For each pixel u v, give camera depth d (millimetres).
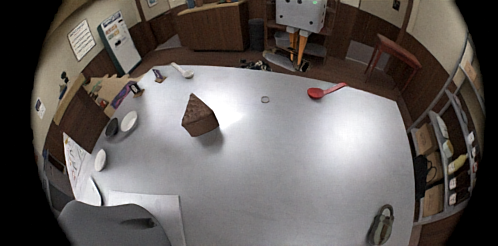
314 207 234
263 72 493
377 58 1325
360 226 186
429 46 704
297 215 228
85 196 163
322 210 227
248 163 302
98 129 344
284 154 311
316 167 286
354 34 2580
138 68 2457
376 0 1620
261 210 240
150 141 341
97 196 187
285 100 408
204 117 307
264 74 486
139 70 2377
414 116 1199
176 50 2660
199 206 243
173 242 178
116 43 1723
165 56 2556
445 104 551
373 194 224
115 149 319
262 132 348
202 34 2029
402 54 1012
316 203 238
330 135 331
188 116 305
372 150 292
